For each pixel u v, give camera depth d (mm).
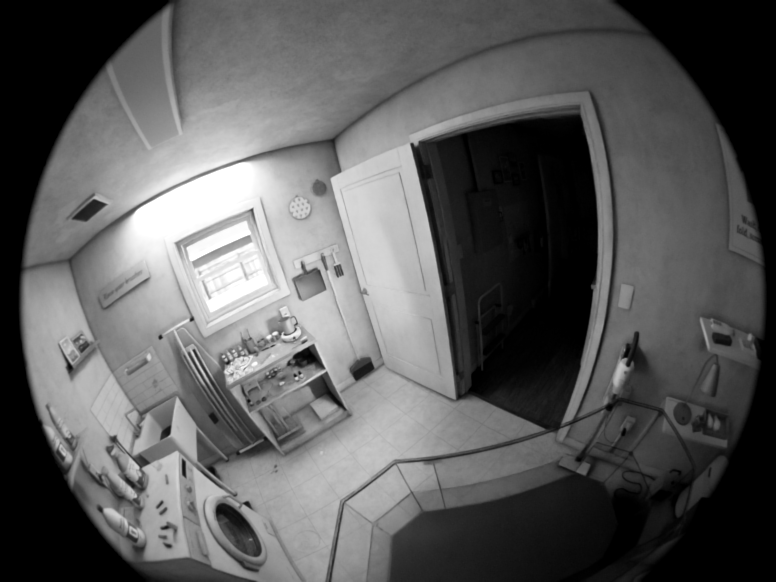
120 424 757
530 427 1524
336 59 637
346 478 1510
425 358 2079
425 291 1725
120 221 890
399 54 685
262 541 742
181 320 1420
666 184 376
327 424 2021
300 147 1746
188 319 1400
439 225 1481
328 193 2021
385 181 1505
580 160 3378
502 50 580
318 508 1262
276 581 489
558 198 3779
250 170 1546
